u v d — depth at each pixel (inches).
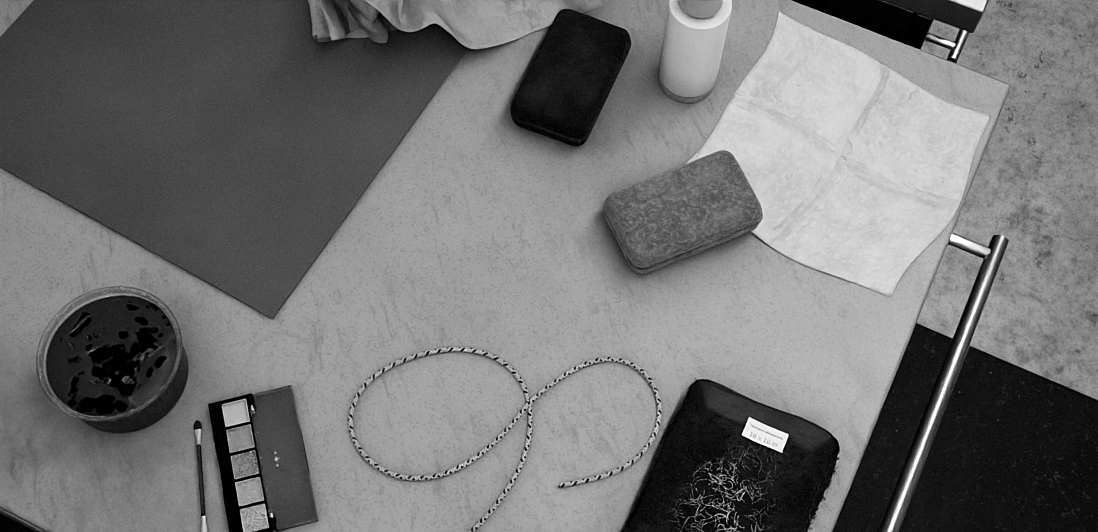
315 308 46.06
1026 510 77.98
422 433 44.11
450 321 45.83
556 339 45.53
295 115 49.26
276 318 45.91
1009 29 92.72
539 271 46.63
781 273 46.55
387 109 49.35
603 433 44.08
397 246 47.07
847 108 49.40
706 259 46.80
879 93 49.67
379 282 46.47
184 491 43.27
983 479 78.79
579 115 47.73
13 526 77.84
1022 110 89.89
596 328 45.69
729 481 42.02
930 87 49.81
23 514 43.01
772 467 42.22
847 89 49.76
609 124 49.18
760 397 44.60
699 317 45.85
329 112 49.31
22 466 43.66
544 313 45.94
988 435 79.95
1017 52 91.90
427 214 47.61
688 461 42.31
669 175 46.61
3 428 44.22
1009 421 80.32
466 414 44.39
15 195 48.02
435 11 49.23
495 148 48.77
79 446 43.94
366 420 44.31
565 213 47.61
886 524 45.86
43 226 47.47
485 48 50.65
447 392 44.72
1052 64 91.46
